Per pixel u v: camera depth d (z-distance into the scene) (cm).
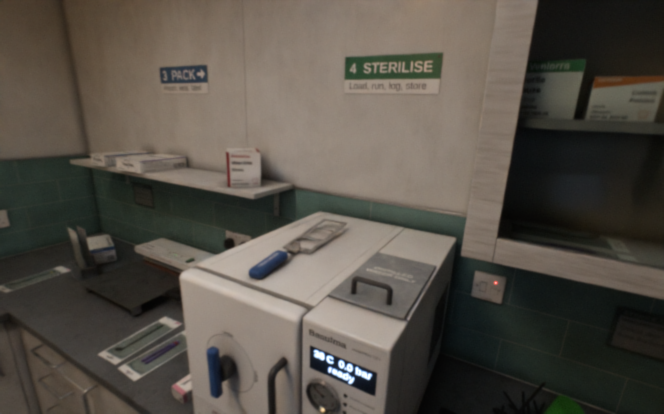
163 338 109.0
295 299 59.5
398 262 74.8
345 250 82.2
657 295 52.1
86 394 97.6
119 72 156.3
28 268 152.1
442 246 87.3
